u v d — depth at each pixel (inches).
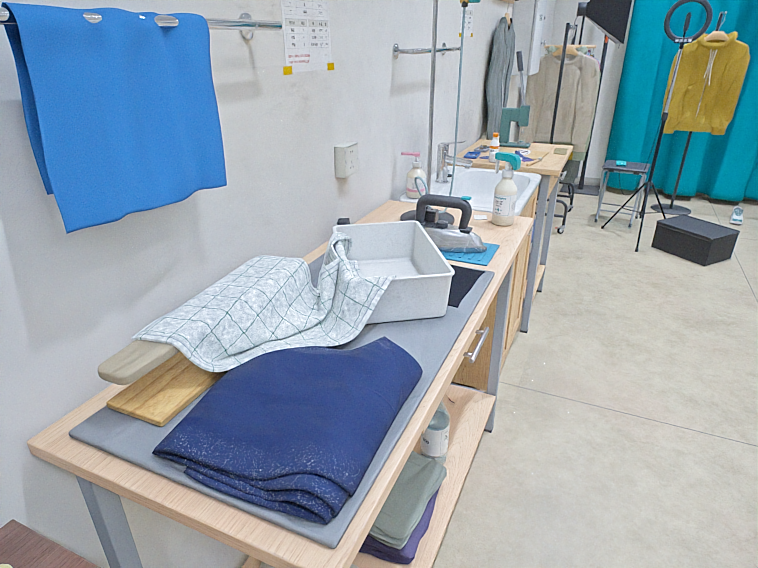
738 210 161.69
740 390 84.52
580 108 139.32
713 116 155.76
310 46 47.43
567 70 137.44
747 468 69.20
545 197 88.84
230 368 31.05
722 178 174.15
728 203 179.96
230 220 41.51
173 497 24.45
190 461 25.18
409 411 29.31
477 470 69.12
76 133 24.90
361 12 55.12
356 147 56.87
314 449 23.94
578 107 139.44
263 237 46.09
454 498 56.33
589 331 101.78
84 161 25.50
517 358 93.31
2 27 24.05
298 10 44.77
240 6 38.19
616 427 76.63
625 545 58.79
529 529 60.77
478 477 68.02
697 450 72.27
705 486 66.46
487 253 51.58
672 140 180.08
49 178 23.98
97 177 26.20
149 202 29.57
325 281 38.50
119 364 27.27
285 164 47.19
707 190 181.56
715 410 80.01
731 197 174.86
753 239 147.73
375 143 64.37
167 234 35.64
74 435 27.80
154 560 40.46
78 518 33.05
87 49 24.94
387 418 27.12
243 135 41.11
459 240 51.23
